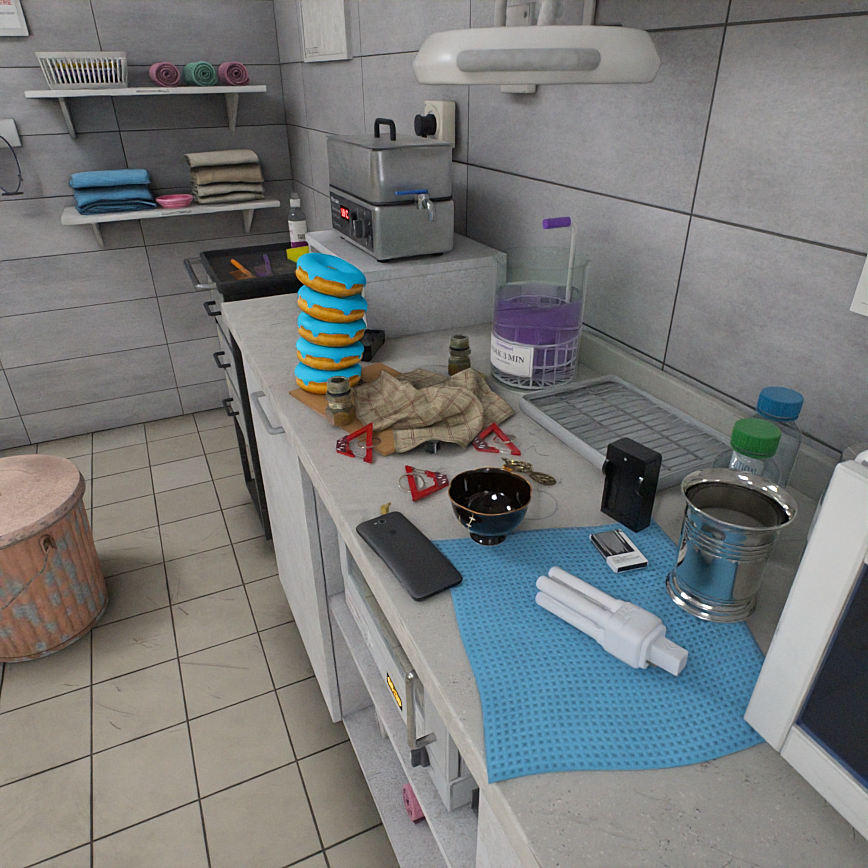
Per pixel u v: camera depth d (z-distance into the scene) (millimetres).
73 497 1569
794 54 629
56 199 2254
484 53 344
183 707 1503
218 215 2501
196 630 1713
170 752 1402
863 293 611
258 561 1956
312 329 885
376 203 1053
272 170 2509
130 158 2291
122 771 1364
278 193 2557
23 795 1318
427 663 512
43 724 1465
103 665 1613
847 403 659
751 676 493
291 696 1528
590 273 992
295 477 1083
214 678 1575
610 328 977
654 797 414
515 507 647
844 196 616
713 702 473
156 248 2461
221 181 2238
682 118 770
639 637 484
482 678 495
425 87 1354
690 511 524
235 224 2542
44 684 1563
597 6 855
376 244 1083
